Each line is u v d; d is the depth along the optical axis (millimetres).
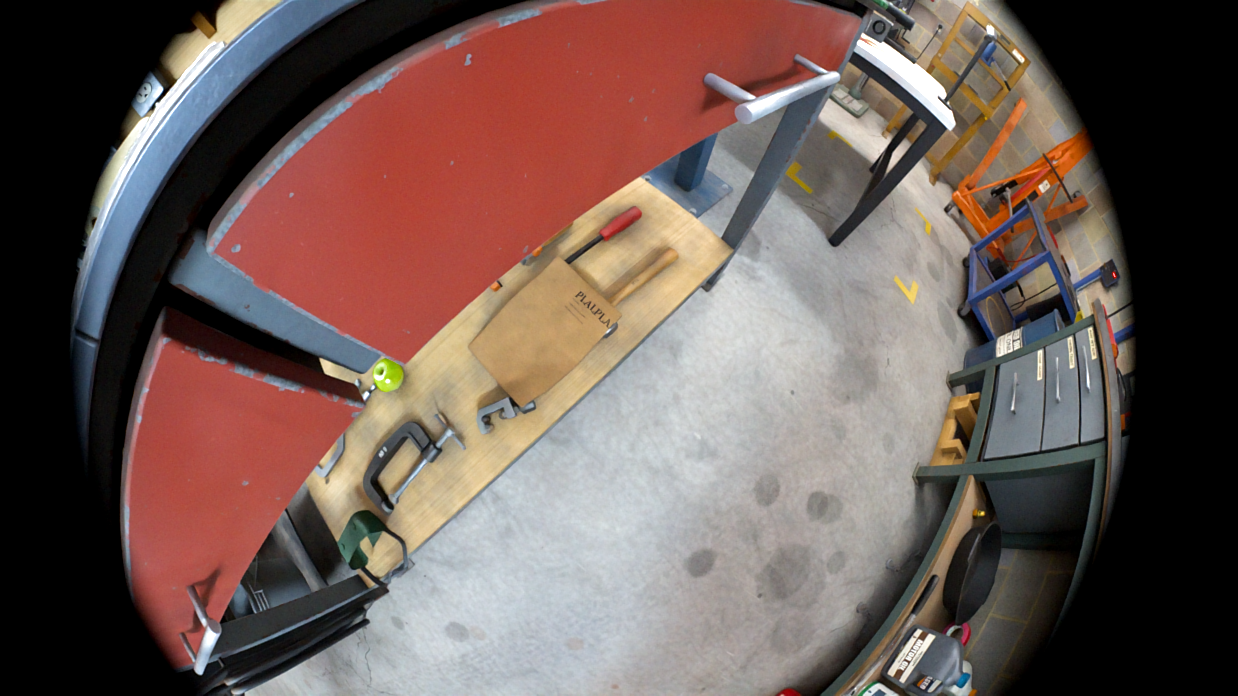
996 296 918
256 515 101
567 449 854
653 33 93
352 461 616
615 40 88
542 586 740
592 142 134
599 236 755
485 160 101
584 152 137
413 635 655
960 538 456
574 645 682
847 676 394
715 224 1069
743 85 172
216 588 69
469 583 732
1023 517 314
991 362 650
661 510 808
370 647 613
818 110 355
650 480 832
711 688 618
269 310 80
